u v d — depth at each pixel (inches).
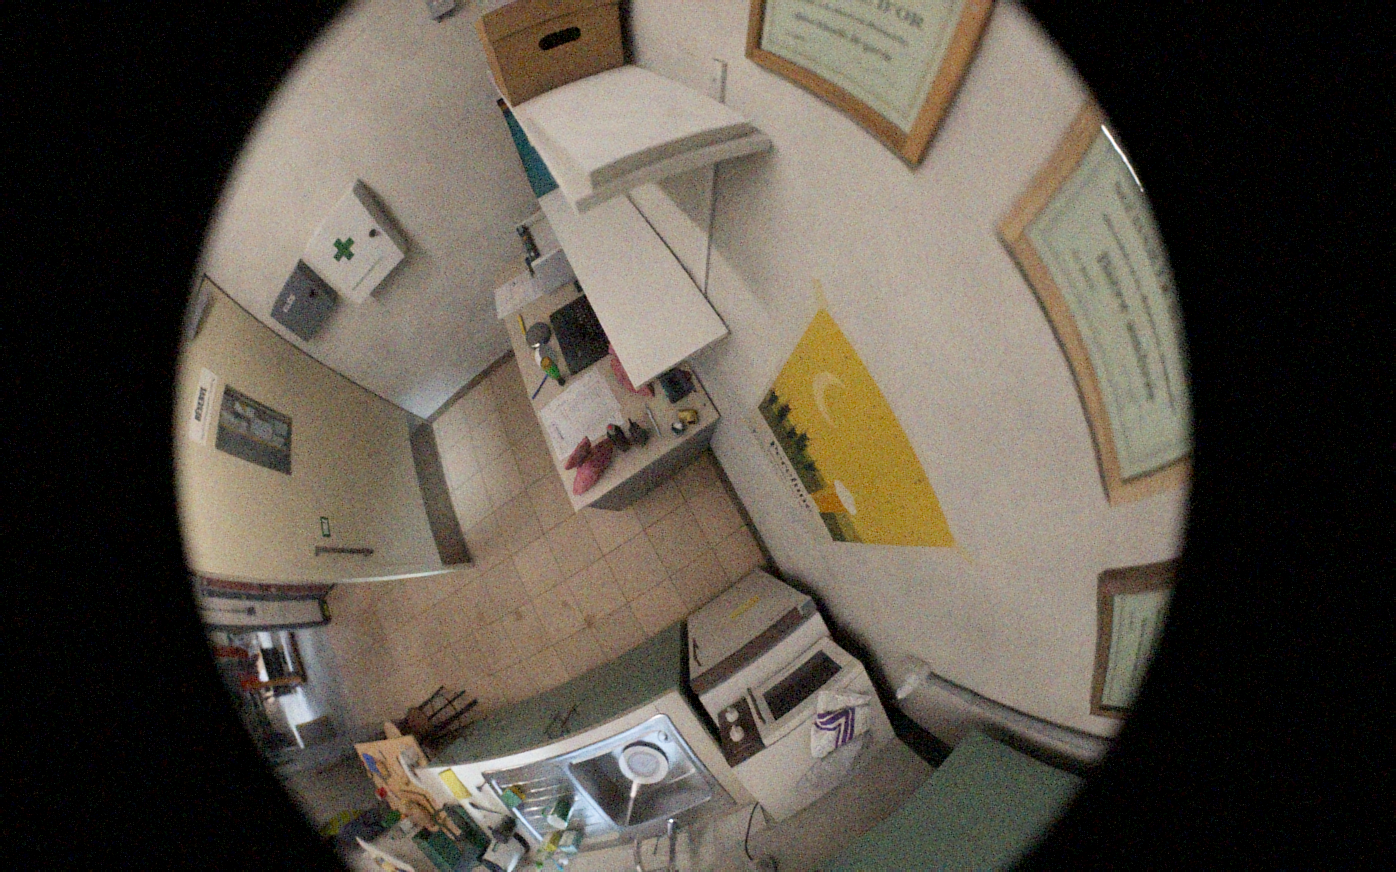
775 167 12.47
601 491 42.71
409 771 25.27
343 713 42.65
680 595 65.84
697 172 18.57
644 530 69.40
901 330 11.21
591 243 30.41
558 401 45.81
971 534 10.87
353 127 11.69
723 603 56.24
